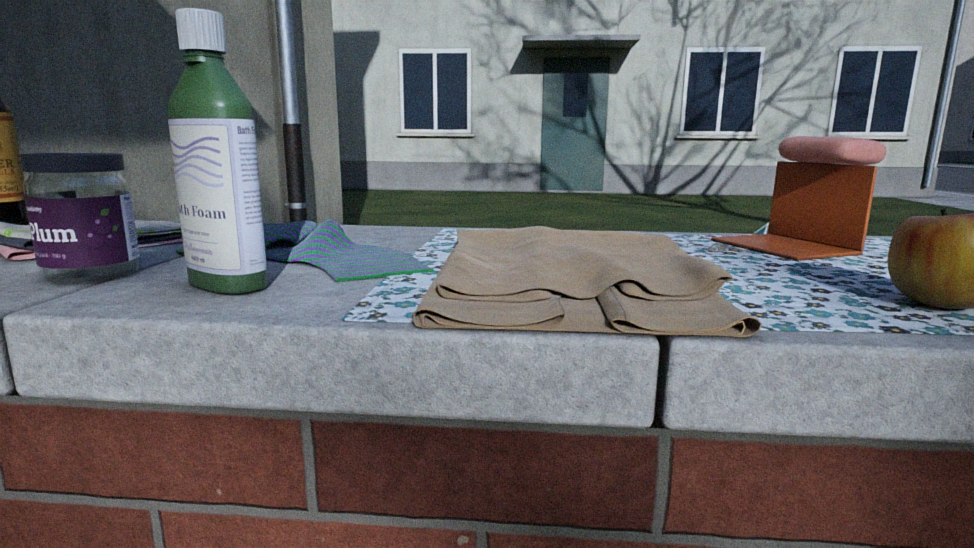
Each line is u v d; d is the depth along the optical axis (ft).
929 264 1.231
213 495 1.386
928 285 1.245
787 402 1.103
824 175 2.000
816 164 2.027
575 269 1.508
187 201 1.368
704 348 1.095
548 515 1.318
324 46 12.008
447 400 1.164
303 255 1.735
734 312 1.172
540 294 1.287
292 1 10.410
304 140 11.108
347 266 1.660
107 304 1.296
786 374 1.091
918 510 1.237
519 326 1.141
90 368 1.219
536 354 1.125
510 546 1.347
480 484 1.315
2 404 1.377
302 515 1.377
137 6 6.423
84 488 1.414
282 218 10.234
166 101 6.963
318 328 1.163
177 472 1.379
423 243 2.085
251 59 8.987
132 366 1.209
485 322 1.142
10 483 1.430
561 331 1.146
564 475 1.291
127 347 1.200
